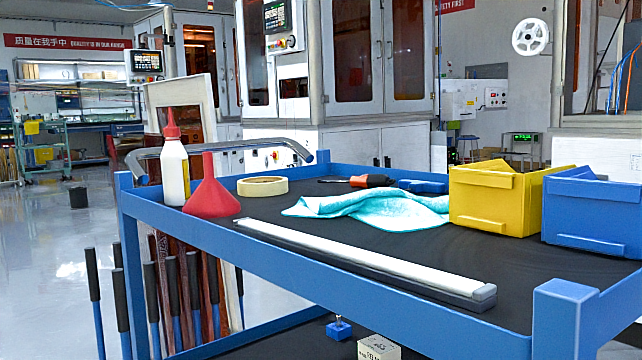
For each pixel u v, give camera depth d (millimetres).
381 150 3484
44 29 8890
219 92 5102
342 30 3144
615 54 5620
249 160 3830
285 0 2971
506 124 6792
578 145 1864
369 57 3314
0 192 6389
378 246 550
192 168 1455
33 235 4007
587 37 2057
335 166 1121
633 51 1766
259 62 3522
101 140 9678
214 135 1285
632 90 1973
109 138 1477
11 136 8569
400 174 967
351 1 3168
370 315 369
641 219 460
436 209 680
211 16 4967
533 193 557
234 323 1431
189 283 1379
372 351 900
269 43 3236
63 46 9102
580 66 2043
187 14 4810
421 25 3607
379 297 359
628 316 358
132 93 9905
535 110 6443
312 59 3035
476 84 4233
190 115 1396
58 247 3612
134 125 9345
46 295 2655
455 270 463
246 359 964
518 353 274
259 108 3576
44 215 4796
